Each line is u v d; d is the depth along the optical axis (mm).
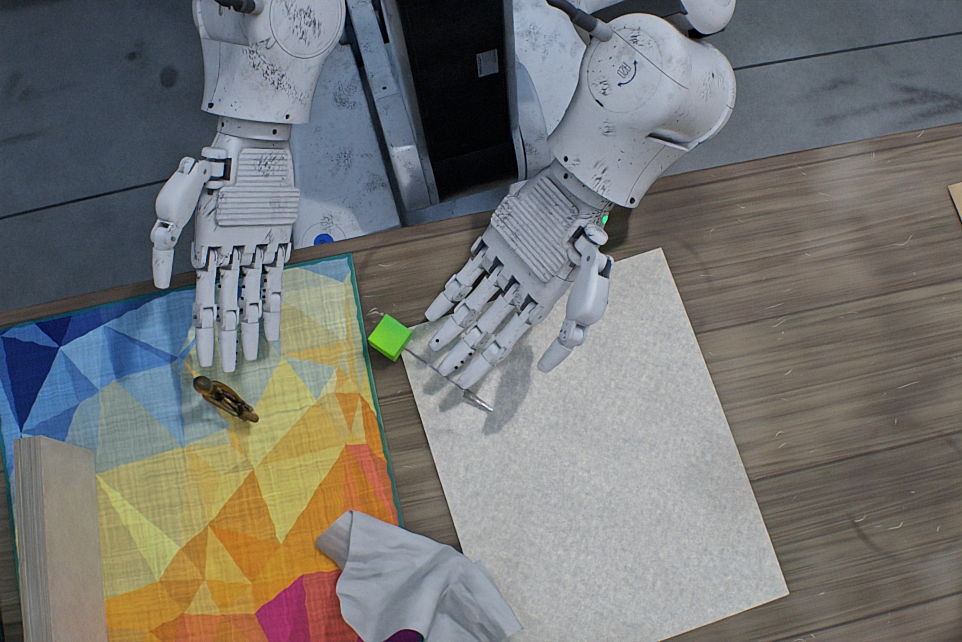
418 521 735
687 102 586
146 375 768
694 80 582
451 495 736
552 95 1385
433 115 1083
